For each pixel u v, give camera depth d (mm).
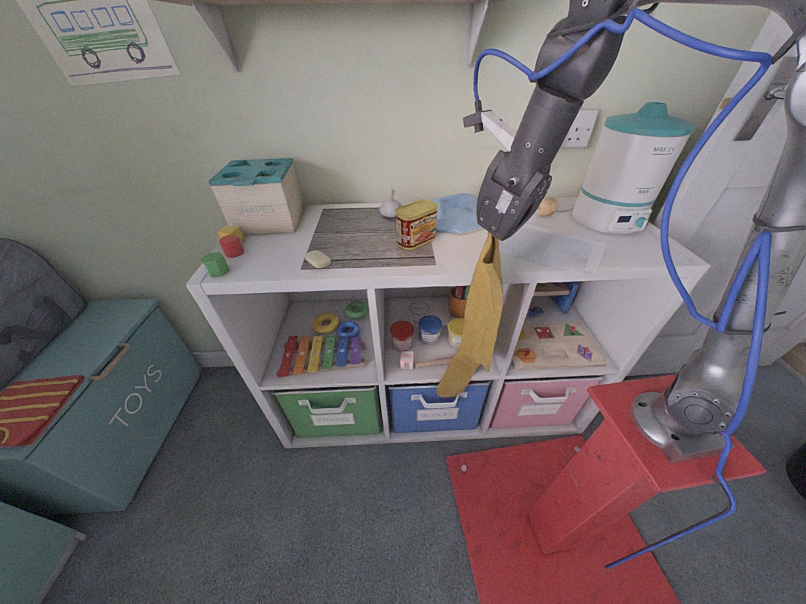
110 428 909
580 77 350
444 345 974
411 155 856
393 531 925
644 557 862
